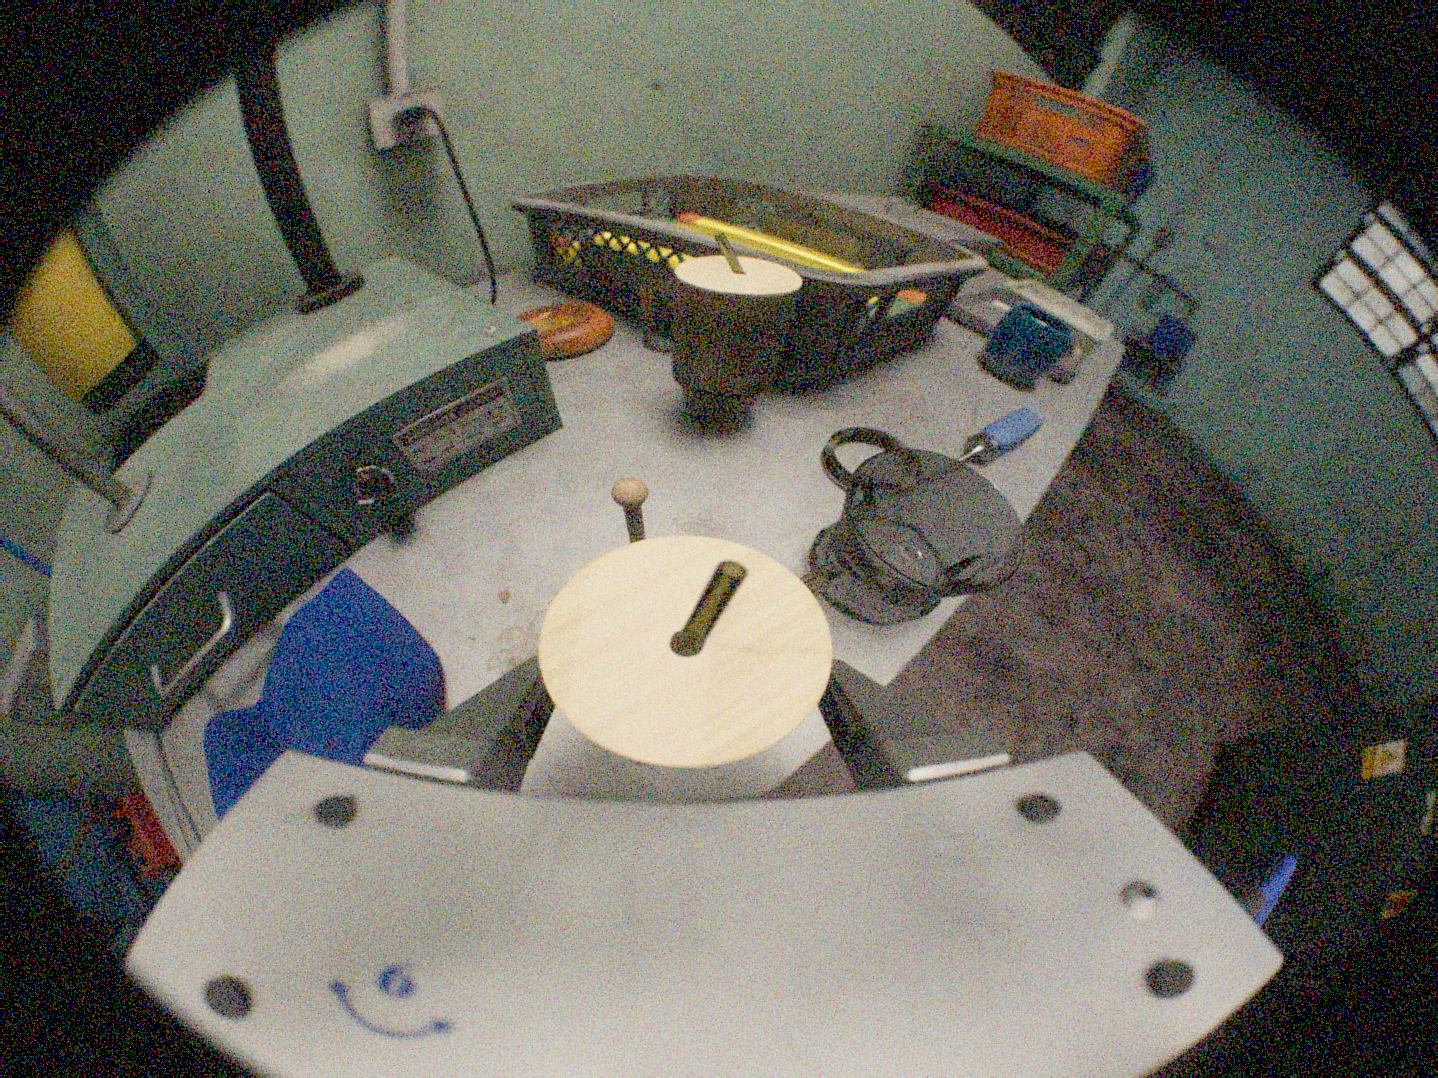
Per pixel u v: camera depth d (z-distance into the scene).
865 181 0.616
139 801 0.219
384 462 0.199
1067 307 0.607
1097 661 1.147
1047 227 0.712
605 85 0.214
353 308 0.212
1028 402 0.390
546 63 0.147
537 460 0.276
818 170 0.533
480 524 0.249
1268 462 1.564
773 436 0.309
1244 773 0.785
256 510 0.145
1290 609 1.484
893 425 0.333
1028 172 0.796
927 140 0.509
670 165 0.397
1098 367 0.494
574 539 0.252
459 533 0.244
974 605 1.188
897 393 0.356
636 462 0.283
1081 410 0.409
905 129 0.480
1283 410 1.277
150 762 0.115
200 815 0.115
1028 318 0.322
